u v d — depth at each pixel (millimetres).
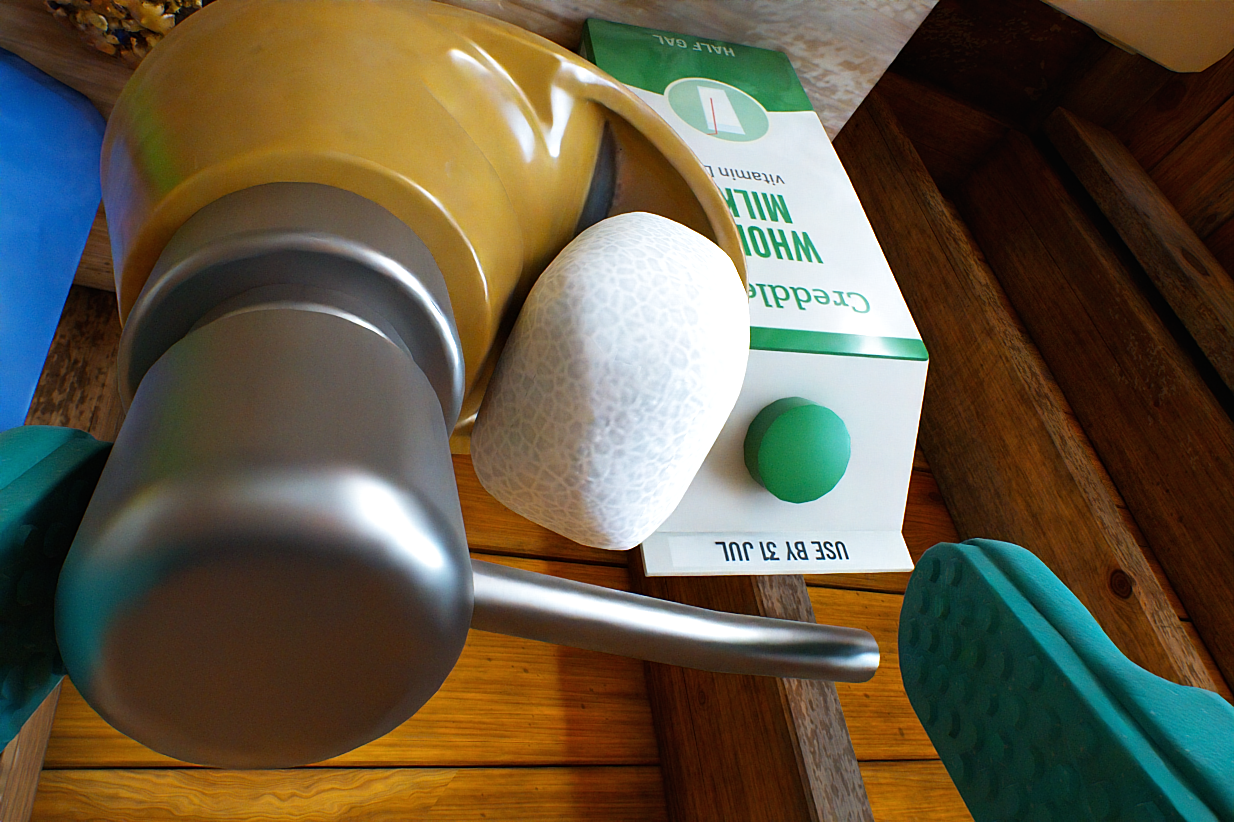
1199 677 705
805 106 371
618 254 132
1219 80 1318
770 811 492
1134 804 62
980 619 85
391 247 102
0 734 70
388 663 69
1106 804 64
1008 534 867
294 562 62
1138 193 1295
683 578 619
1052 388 1244
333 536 63
